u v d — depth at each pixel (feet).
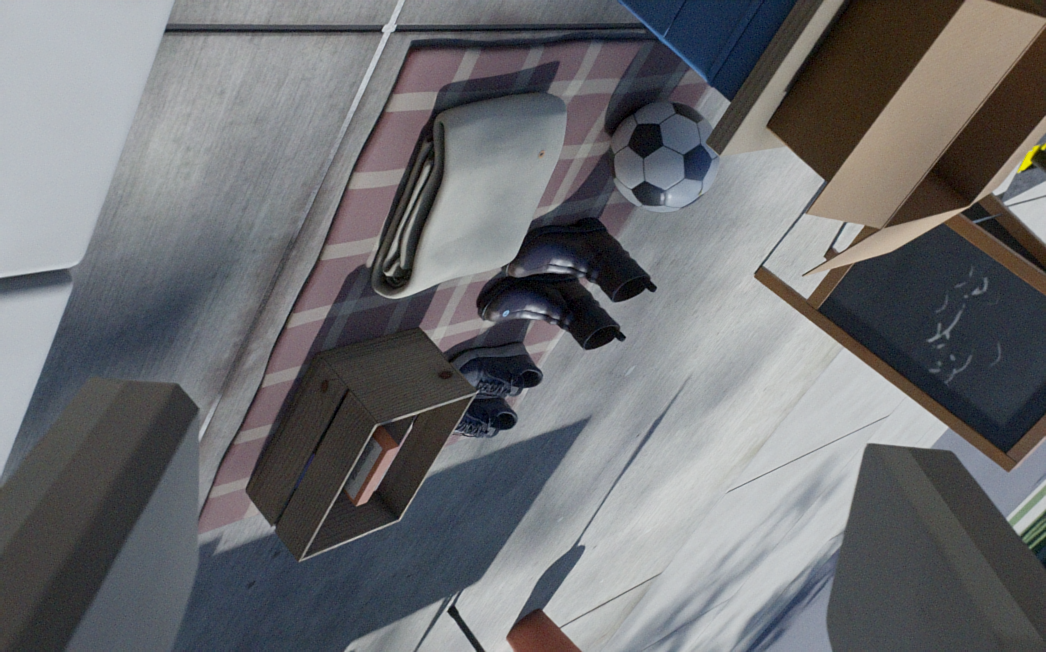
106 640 0.302
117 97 2.235
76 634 0.276
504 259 8.336
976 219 12.535
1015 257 11.573
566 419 12.299
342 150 7.074
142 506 0.324
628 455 14.375
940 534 0.339
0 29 1.998
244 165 6.640
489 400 10.348
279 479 8.782
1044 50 6.799
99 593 0.291
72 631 0.274
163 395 0.371
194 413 0.376
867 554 0.385
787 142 6.681
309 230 7.402
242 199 6.822
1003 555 0.333
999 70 5.931
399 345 8.771
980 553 0.332
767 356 15.143
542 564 15.181
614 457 14.098
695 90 9.181
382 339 8.744
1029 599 0.314
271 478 8.834
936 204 6.976
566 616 17.650
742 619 27.613
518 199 8.051
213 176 6.548
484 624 15.350
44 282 2.468
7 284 2.417
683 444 15.480
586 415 12.581
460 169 7.363
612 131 8.848
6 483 0.316
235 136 6.443
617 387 12.590
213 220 6.792
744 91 6.509
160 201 6.430
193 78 5.988
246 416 8.384
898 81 6.268
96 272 6.504
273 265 7.419
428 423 9.098
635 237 10.376
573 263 9.211
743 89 6.511
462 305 9.223
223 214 6.809
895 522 0.364
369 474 8.293
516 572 14.730
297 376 8.405
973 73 5.888
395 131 7.202
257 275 7.388
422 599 13.256
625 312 11.362
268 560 10.189
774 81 6.437
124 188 6.208
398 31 6.696
